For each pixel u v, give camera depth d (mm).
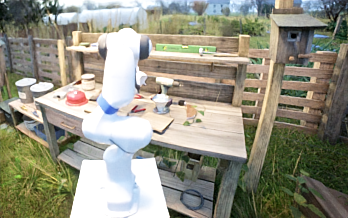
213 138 851
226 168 774
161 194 650
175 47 1314
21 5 12401
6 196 1242
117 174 627
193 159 1198
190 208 965
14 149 1864
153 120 1061
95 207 608
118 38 725
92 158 1571
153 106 1288
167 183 1211
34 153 1720
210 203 987
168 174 1304
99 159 1556
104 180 666
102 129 609
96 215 572
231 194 761
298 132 1725
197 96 1319
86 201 637
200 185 1138
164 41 1394
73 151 1619
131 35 730
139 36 727
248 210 1030
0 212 1132
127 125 597
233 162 736
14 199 1238
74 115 1221
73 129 1261
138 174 784
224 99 1208
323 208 852
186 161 1068
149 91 1532
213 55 1132
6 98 2896
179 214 1092
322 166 1328
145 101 1376
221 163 756
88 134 629
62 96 1476
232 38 1121
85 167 847
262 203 1062
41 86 2006
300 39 731
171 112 1182
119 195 595
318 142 1561
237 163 726
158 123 1019
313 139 1633
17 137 2075
